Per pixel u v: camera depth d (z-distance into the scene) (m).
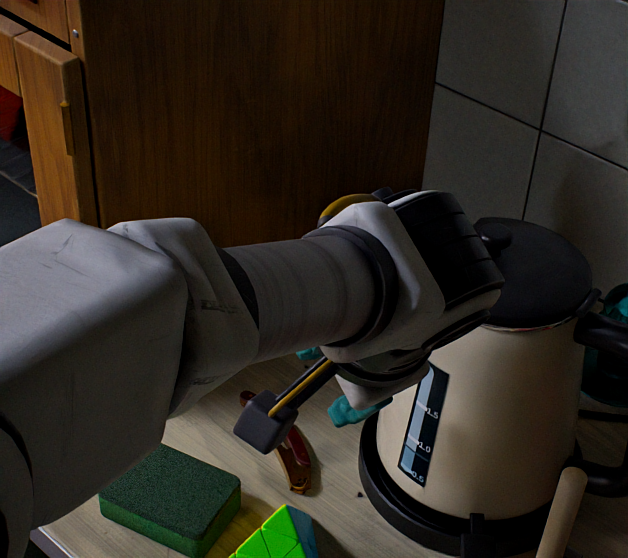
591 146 1.003
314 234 0.471
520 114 1.042
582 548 0.847
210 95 0.851
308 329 0.419
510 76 1.029
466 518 0.824
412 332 0.498
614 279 1.056
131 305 0.319
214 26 0.819
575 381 0.784
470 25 1.034
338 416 0.701
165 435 0.920
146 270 0.330
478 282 0.504
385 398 0.634
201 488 0.837
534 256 0.766
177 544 0.821
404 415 0.813
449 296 0.499
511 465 0.792
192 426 0.929
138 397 0.329
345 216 0.475
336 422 0.706
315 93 0.953
